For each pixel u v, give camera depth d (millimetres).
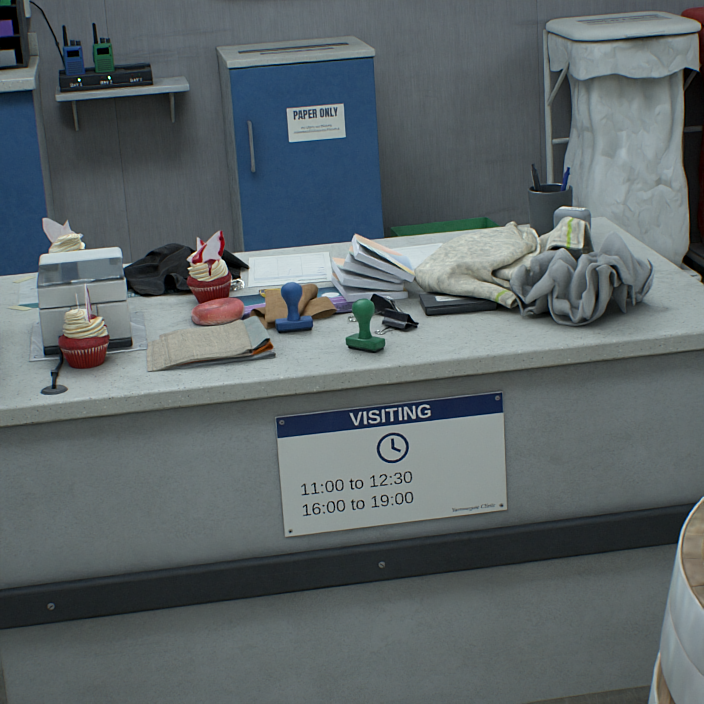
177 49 5063
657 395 2441
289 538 2410
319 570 2409
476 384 2388
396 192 5309
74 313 2394
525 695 2553
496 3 5184
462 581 2477
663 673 1187
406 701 2521
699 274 5075
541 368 2397
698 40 4853
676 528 2486
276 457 2370
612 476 2467
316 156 4825
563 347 2373
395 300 2664
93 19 4996
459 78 5234
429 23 5167
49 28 4982
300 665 2474
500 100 5277
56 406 2273
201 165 5180
